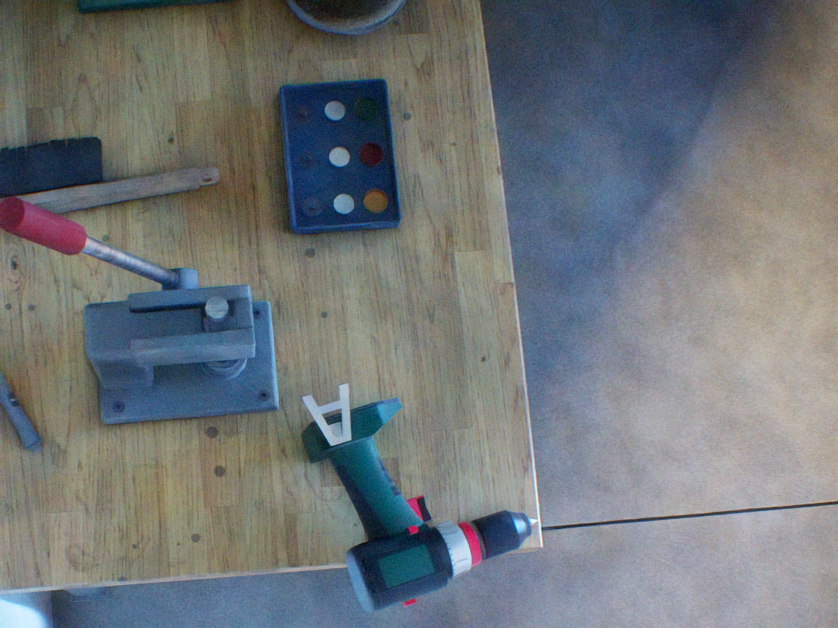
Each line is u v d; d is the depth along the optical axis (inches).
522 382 69.83
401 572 65.80
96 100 71.82
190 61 72.07
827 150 108.18
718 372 105.89
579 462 105.06
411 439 69.49
